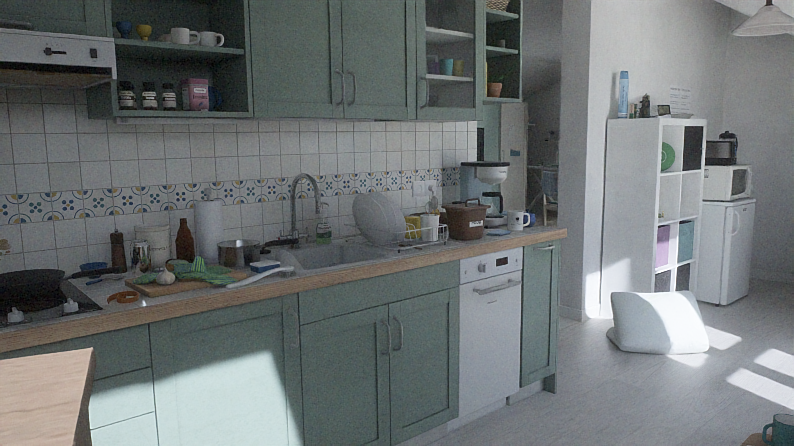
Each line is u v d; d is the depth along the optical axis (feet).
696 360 11.632
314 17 7.343
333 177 9.016
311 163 8.733
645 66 14.973
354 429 7.344
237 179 7.991
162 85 6.462
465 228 8.665
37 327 4.849
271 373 6.475
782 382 10.510
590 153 13.703
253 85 6.879
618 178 13.870
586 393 10.223
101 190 6.884
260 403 6.423
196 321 5.821
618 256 14.084
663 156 13.870
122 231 7.087
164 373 5.662
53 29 5.493
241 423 6.295
